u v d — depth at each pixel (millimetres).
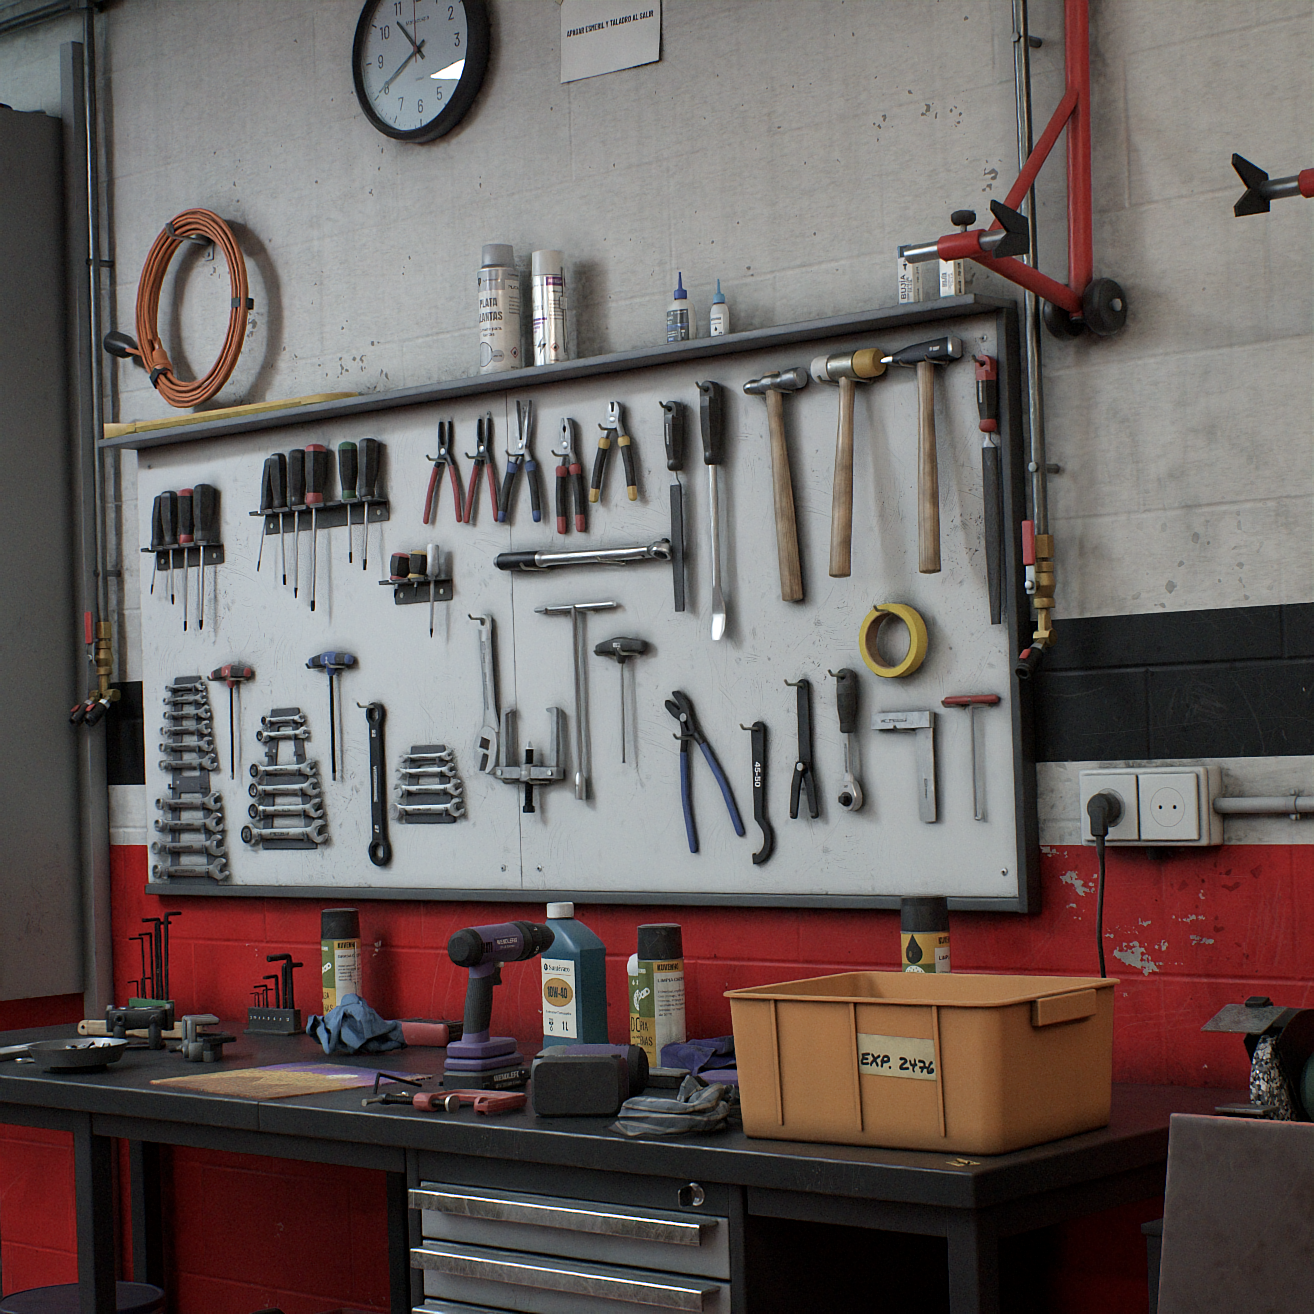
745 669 3954
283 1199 4687
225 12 4802
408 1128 3441
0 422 4930
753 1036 3140
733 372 3971
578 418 4183
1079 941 3591
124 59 5001
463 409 4355
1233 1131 826
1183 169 3486
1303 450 3369
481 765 4304
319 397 4491
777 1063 3116
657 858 4070
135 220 4976
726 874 3978
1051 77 3623
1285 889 3385
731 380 3974
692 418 4025
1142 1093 3422
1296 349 3376
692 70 4055
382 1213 4515
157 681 4892
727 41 4009
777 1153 3035
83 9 5004
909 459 3755
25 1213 5206
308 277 4647
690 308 3982
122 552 4999
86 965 5002
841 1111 3068
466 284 4383
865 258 3835
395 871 4462
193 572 4822
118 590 5007
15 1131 5228
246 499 4723
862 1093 3049
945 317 3702
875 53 3823
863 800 3808
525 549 4260
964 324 3692
